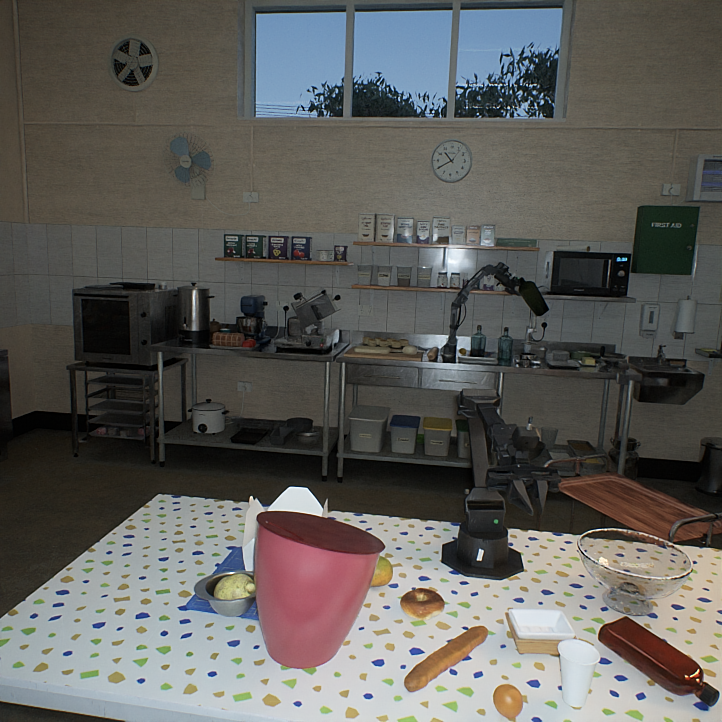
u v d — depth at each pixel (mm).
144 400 4604
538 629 1268
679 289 4455
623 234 4456
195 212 4891
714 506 4193
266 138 4716
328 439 4637
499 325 4683
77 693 1091
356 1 4612
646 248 4303
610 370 4019
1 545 3294
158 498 1924
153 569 1499
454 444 4623
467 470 4729
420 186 4608
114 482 4230
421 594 1396
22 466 4469
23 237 5091
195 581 1452
